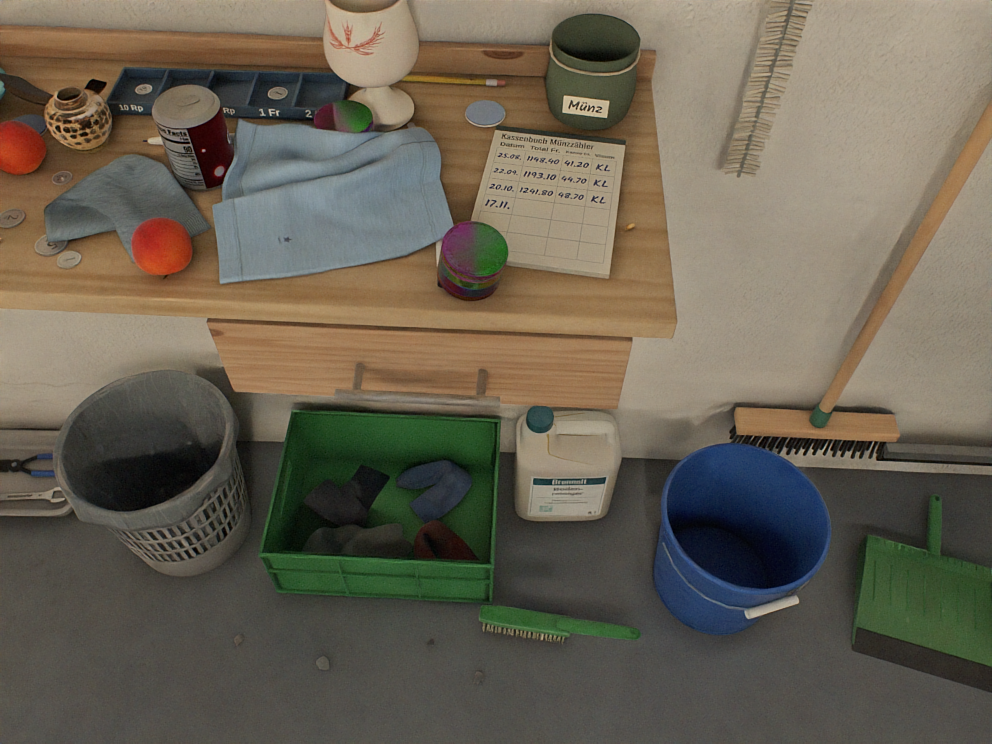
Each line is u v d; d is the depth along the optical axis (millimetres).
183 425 1597
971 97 1051
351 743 1418
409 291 824
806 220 1225
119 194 888
